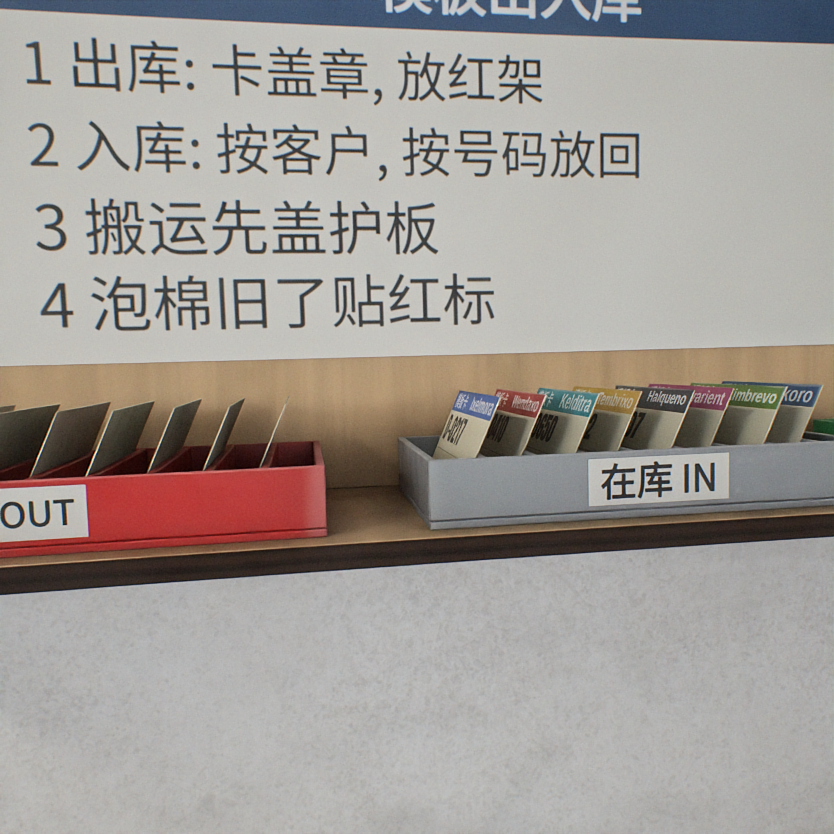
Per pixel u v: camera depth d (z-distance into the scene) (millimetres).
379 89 440
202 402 438
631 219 470
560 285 466
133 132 421
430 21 442
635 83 464
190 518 318
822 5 479
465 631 485
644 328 477
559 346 469
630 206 469
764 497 359
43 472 328
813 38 480
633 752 510
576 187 463
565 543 332
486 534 326
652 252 474
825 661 528
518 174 457
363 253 446
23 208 415
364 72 438
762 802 528
